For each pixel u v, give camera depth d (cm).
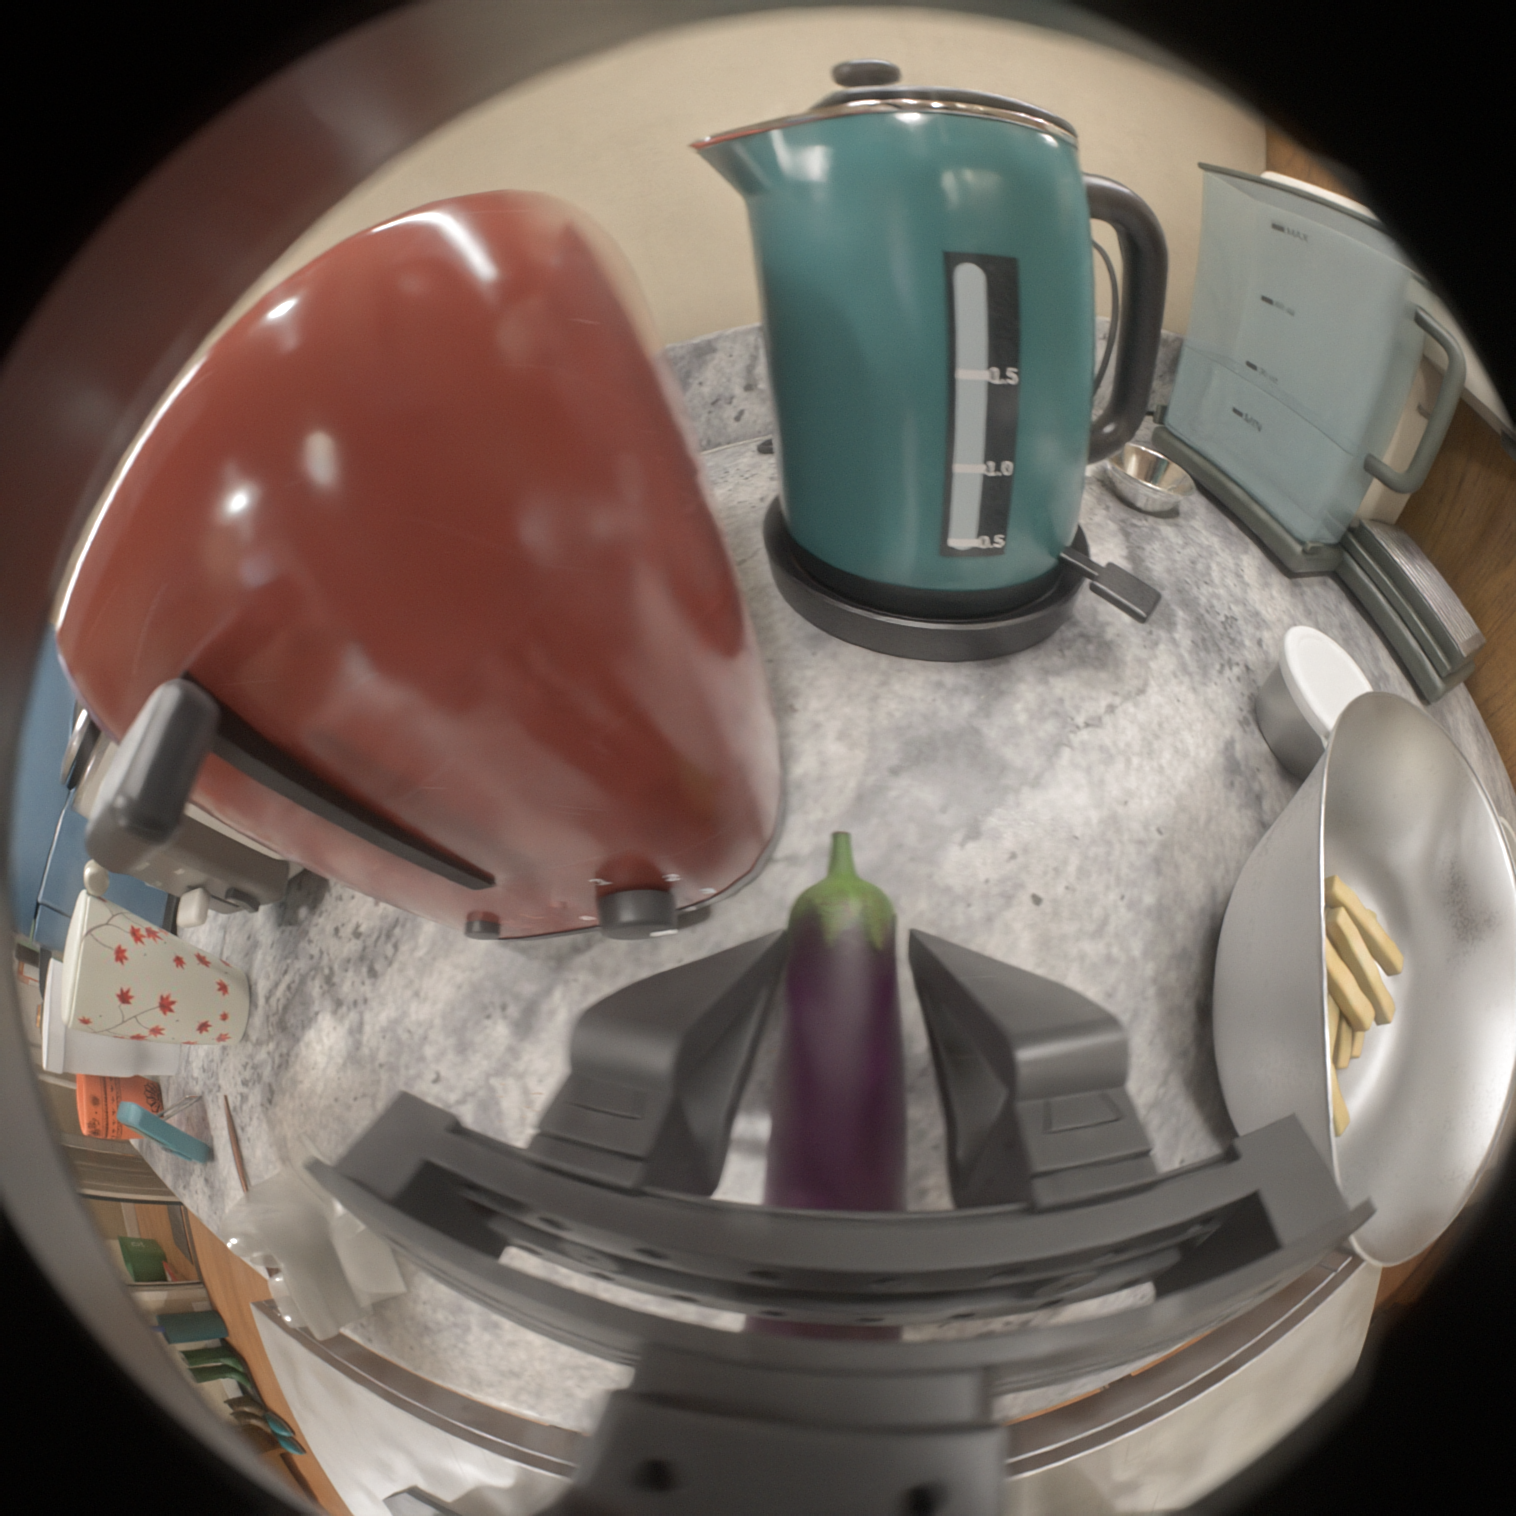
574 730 7.5
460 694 6.0
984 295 8.0
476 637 5.5
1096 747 16.5
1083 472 13.9
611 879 12.4
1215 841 13.4
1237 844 13.0
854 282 9.1
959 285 7.9
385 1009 17.9
